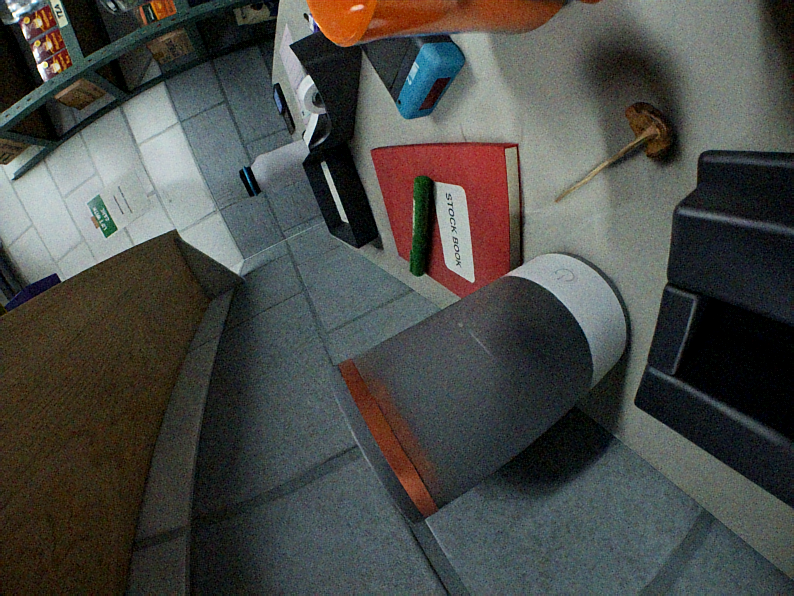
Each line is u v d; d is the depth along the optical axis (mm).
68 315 230
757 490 60
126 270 404
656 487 123
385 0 50
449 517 168
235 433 296
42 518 102
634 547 102
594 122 91
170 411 371
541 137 122
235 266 1155
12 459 101
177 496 229
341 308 478
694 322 53
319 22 79
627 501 127
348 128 321
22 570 66
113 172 769
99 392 244
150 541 183
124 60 579
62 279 799
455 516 167
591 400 177
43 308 190
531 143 130
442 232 248
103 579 119
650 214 89
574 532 128
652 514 112
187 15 446
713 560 70
